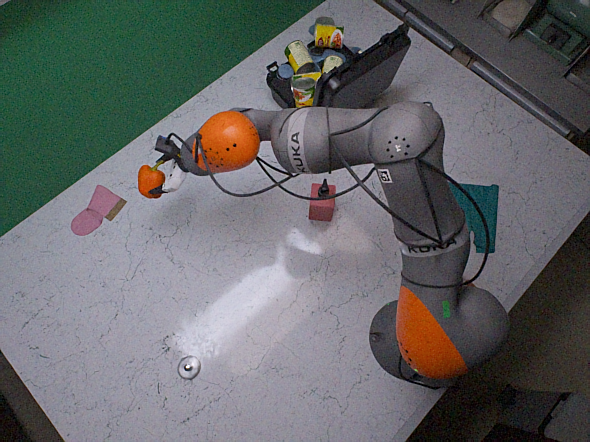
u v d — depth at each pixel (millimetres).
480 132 1401
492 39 1522
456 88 1467
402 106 637
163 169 1321
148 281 1187
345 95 1108
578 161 1368
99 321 1142
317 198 762
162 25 1115
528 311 2053
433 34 1573
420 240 697
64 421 1049
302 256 1225
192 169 878
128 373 1095
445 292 707
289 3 1454
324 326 1151
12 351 1108
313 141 708
